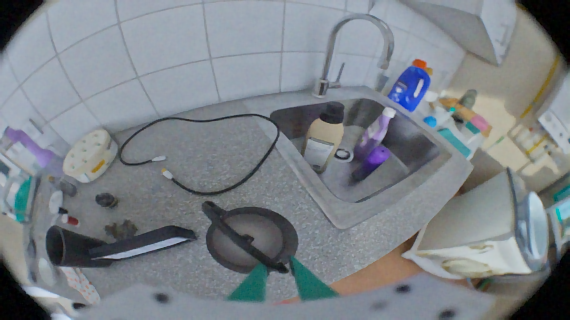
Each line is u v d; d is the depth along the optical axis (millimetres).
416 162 494
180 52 303
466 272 356
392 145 579
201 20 243
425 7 215
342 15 323
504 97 503
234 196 285
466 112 760
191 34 270
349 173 523
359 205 275
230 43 337
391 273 741
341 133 356
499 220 286
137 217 234
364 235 236
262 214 189
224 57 371
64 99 199
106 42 166
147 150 353
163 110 434
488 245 261
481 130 447
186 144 370
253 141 382
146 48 246
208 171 320
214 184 300
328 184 493
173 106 440
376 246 220
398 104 571
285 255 158
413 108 582
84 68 182
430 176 320
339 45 440
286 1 253
